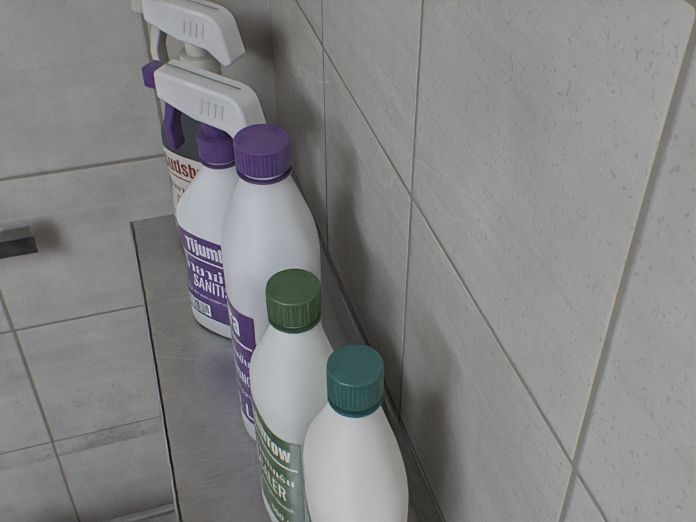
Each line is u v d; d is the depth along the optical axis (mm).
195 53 704
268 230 542
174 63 628
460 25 388
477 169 399
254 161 522
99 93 835
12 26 773
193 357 732
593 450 339
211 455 655
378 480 425
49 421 1087
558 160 321
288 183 547
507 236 380
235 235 550
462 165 416
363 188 611
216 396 699
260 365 520
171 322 765
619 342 303
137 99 850
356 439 419
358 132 596
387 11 485
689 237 253
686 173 249
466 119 401
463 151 412
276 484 559
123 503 1230
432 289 499
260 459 580
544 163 332
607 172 290
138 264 825
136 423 1137
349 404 405
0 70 794
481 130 386
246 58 857
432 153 455
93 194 902
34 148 851
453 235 447
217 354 735
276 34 826
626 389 305
